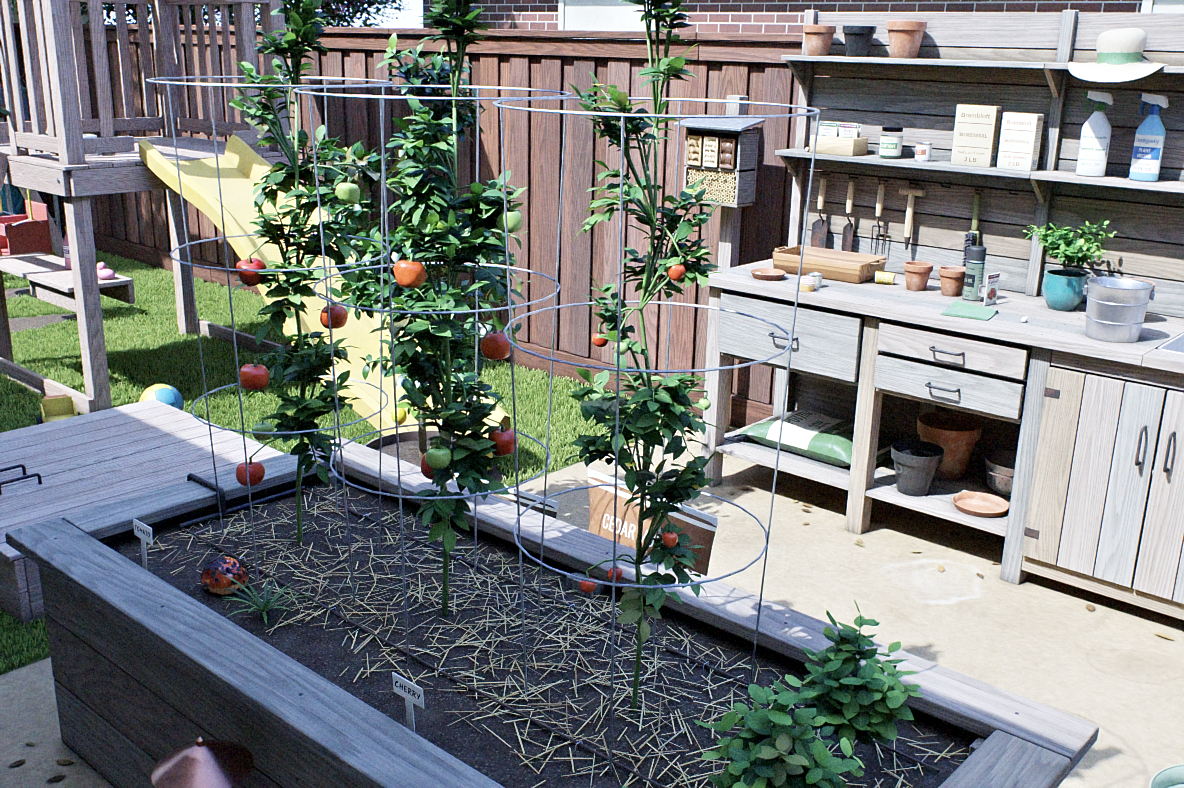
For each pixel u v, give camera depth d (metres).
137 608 2.486
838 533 4.440
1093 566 3.824
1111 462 3.715
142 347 6.763
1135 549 3.719
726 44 5.220
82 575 2.631
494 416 4.875
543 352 6.439
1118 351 3.606
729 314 4.595
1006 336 3.837
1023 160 4.202
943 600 3.918
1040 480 3.883
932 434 4.443
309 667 2.401
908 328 4.090
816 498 4.779
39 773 2.900
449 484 3.216
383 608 2.655
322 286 5.245
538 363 6.484
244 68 2.610
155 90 8.644
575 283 6.177
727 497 4.769
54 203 9.765
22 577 3.583
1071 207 4.233
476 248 2.355
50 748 3.003
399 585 2.766
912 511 4.666
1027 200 4.335
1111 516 3.748
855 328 4.230
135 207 9.208
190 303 7.079
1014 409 3.891
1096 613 3.850
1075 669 3.498
